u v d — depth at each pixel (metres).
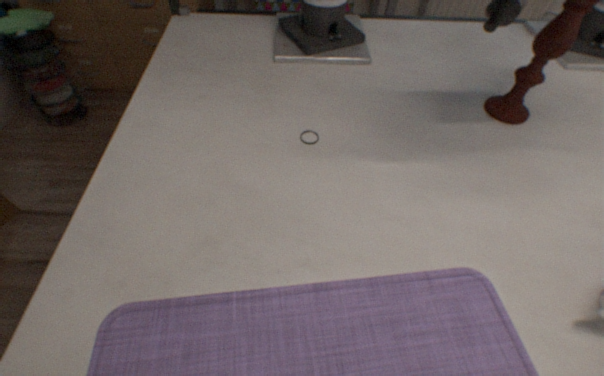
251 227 0.403
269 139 0.503
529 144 0.520
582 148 0.519
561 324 0.344
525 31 0.768
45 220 1.298
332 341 0.322
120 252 0.375
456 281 0.366
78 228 0.392
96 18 1.466
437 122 0.545
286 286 0.355
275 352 0.313
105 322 0.324
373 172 0.469
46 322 0.325
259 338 0.321
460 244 0.400
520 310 0.352
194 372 0.300
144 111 0.532
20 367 0.300
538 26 0.758
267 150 0.488
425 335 0.329
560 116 0.569
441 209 0.432
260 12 0.781
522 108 0.551
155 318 0.328
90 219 0.401
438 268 0.379
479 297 0.356
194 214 0.412
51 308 0.333
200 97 0.561
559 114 0.572
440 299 0.353
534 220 0.427
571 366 0.319
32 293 1.117
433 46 0.706
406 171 0.472
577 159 0.503
